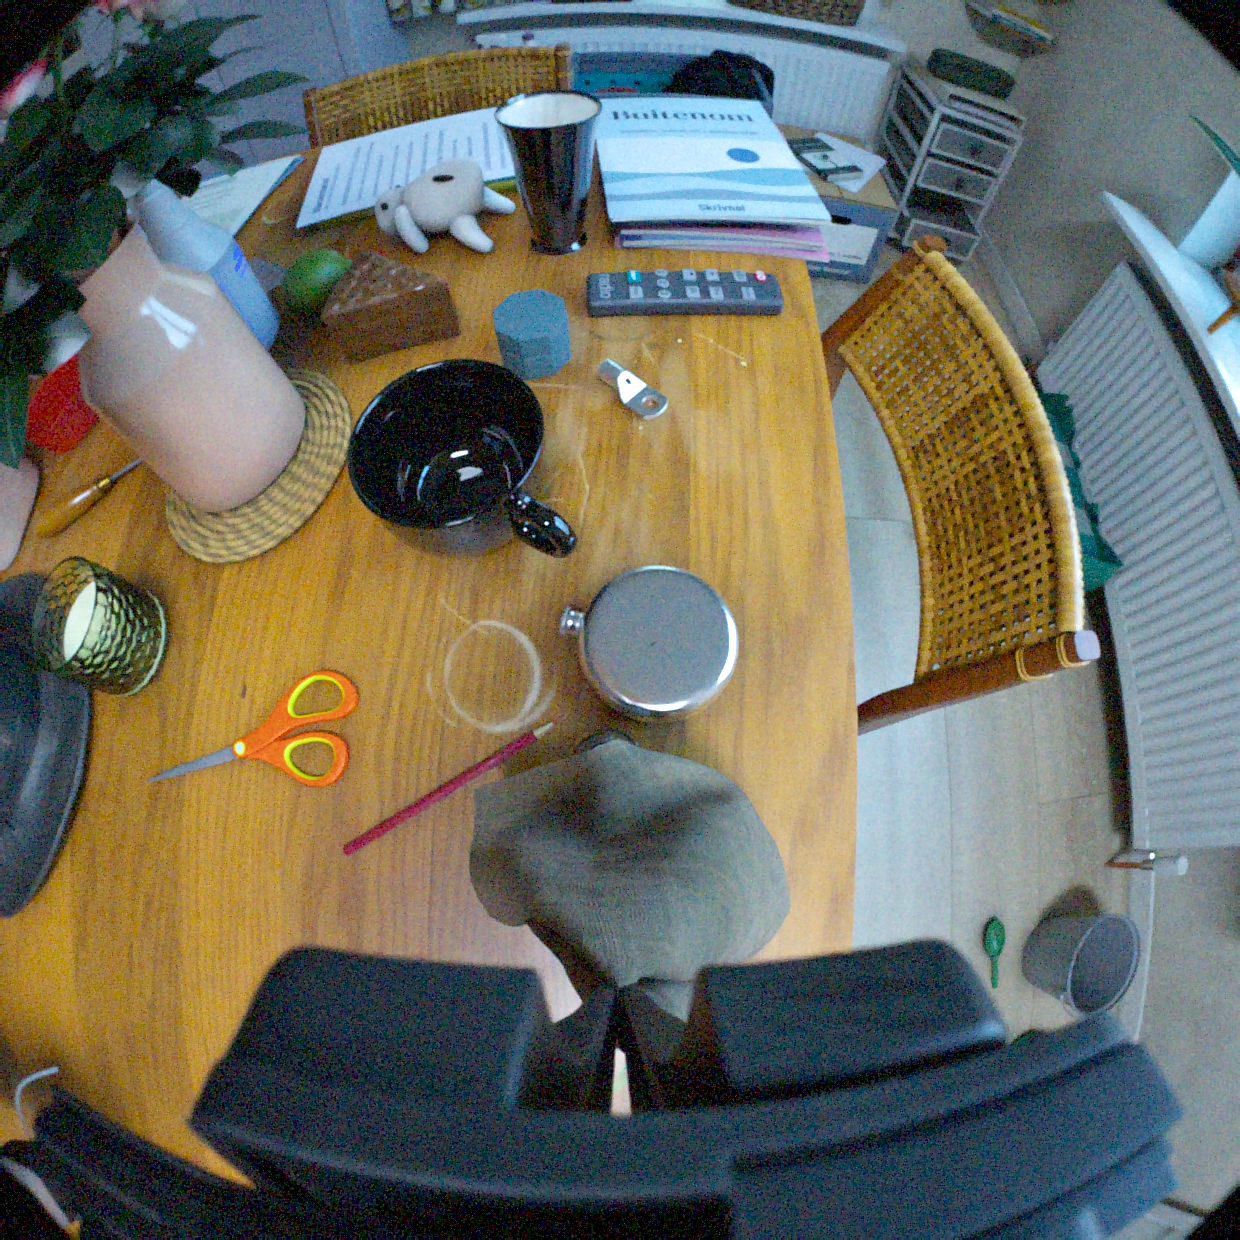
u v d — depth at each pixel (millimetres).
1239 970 595
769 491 422
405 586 397
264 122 219
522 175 403
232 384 324
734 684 381
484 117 563
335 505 415
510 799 295
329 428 427
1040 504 426
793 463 429
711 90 1099
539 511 337
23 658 349
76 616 334
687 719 374
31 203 92
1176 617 859
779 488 423
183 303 265
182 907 325
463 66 640
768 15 967
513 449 406
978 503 480
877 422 1343
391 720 370
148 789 348
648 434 434
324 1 698
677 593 368
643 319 469
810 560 407
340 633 386
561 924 145
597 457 427
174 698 369
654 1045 72
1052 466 400
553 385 446
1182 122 524
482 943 331
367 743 366
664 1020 87
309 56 849
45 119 69
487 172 518
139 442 303
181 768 349
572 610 374
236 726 365
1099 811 1074
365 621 389
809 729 373
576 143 371
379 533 408
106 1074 269
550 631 389
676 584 370
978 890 1033
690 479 423
